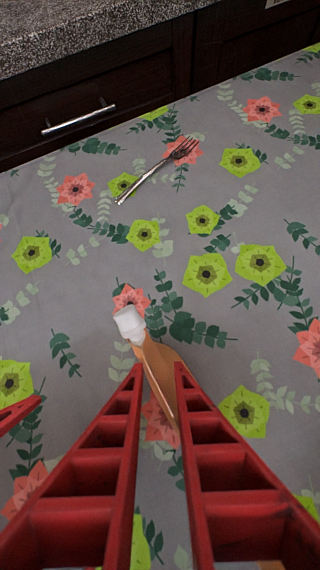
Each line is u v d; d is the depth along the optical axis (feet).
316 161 1.236
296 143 1.290
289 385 0.886
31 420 0.921
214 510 0.181
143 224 1.192
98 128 1.800
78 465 0.227
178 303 1.034
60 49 1.249
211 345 0.960
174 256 1.115
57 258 1.166
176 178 1.277
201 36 1.543
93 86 1.564
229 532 0.188
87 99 1.617
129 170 1.326
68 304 1.077
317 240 1.081
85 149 1.414
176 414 0.358
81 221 1.232
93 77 1.520
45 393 0.951
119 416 0.276
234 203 1.189
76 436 0.888
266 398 0.878
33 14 1.223
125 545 0.179
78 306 1.069
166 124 1.429
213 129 1.380
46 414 0.924
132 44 1.432
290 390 0.880
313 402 0.861
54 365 0.987
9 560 0.166
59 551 0.193
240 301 1.013
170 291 1.056
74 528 0.185
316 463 0.798
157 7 1.259
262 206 1.169
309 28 1.811
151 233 1.170
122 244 1.162
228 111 1.422
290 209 1.149
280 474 0.796
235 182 1.234
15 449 0.891
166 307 1.032
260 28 1.669
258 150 1.296
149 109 1.832
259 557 0.197
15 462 0.876
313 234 1.093
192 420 0.269
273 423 0.849
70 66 1.404
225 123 1.389
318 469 0.792
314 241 1.080
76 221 1.235
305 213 1.135
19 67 1.245
